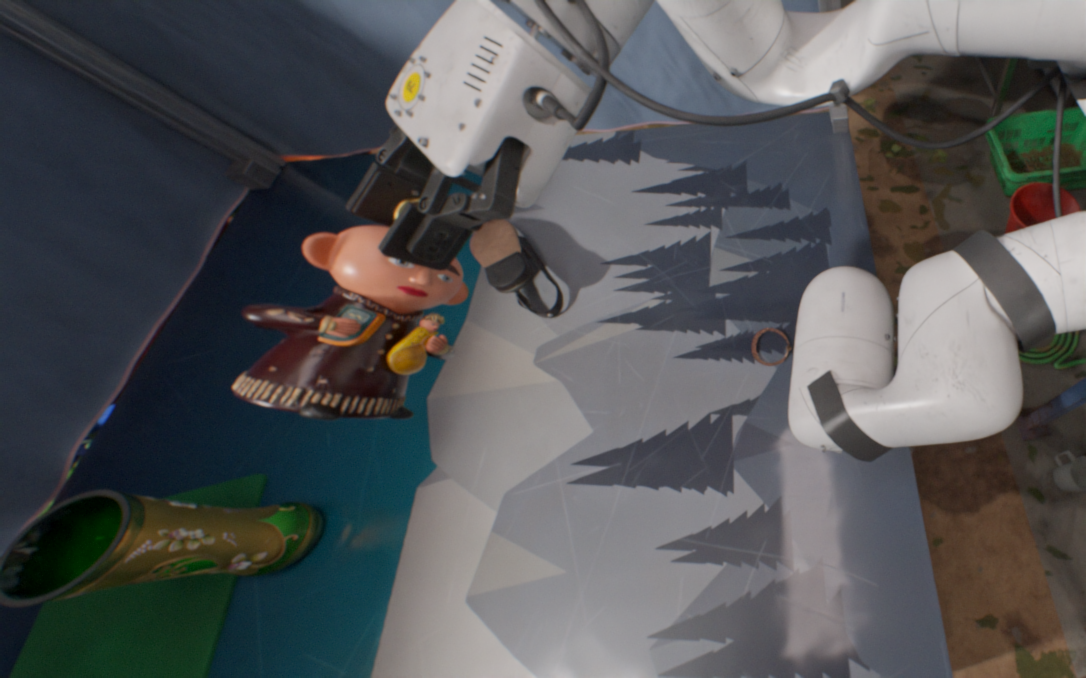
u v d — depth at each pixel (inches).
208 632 18.94
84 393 22.68
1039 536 50.75
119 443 22.55
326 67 26.79
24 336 21.32
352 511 21.30
